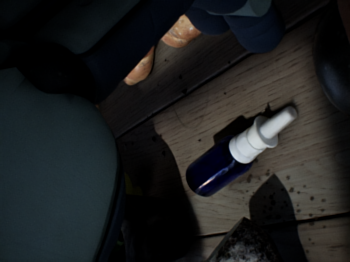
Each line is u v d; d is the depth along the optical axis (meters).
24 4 0.098
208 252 0.587
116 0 0.092
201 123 0.577
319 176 0.426
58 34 0.088
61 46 0.087
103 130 0.082
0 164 0.076
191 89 0.592
